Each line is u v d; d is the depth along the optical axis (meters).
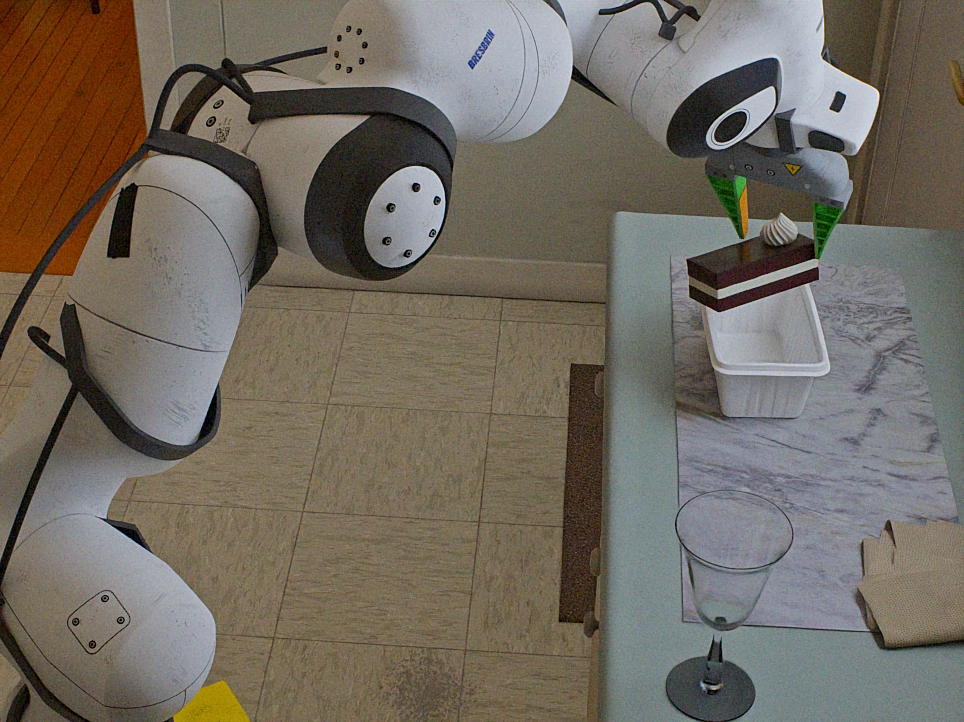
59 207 3.693
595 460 3.029
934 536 1.523
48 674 1.044
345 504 2.924
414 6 1.100
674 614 1.455
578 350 3.308
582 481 2.981
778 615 1.454
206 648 1.061
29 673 1.058
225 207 1.034
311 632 2.675
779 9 1.315
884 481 1.603
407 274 3.424
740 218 1.629
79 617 1.030
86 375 1.021
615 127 3.210
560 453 3.051
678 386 1.716
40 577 1.051
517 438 3.083
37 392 1.059
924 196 2.613
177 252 1.022
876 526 1.550
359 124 1.058
